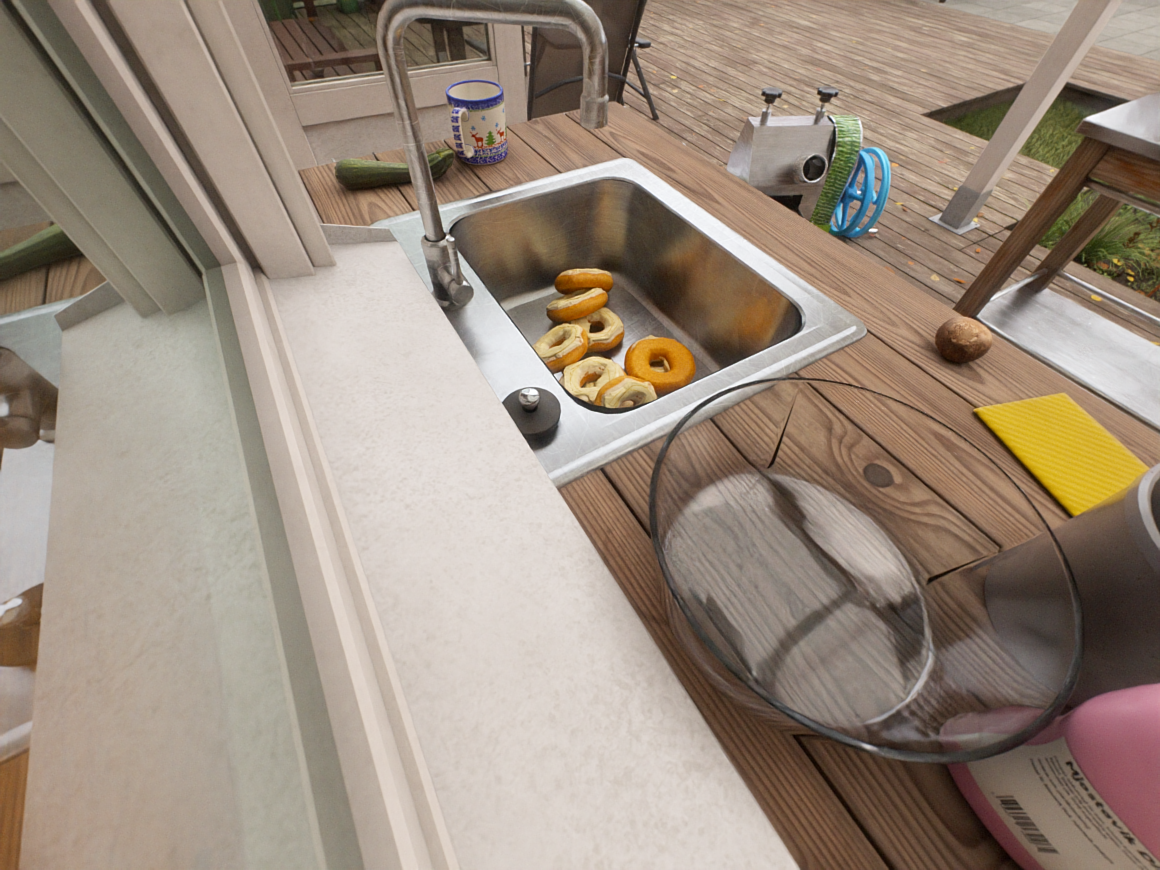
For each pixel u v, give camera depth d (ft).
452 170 2.551
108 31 1.035
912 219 7.996
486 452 1.216
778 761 1.001
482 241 2.401
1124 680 0.943
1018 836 0.870
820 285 1.989
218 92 1.169
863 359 1.727
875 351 1.753
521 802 0.754
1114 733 0.690
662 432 1.501
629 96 11.119
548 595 0.992
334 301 1.503
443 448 1.196
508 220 2.406
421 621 0.906
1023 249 4.308
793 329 1.889
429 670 0.853
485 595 0.965
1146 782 0.657
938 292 6.813
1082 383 4.378
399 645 0.871
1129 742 0.671
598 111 1.260
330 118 5.076
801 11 15.692
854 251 2.142
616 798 0.782
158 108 1.184
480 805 0.741
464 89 2.520
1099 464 1.444
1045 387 1.656
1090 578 0.955
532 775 0.780
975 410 1.570
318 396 1.229
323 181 2.457
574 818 0.754
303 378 1.260
